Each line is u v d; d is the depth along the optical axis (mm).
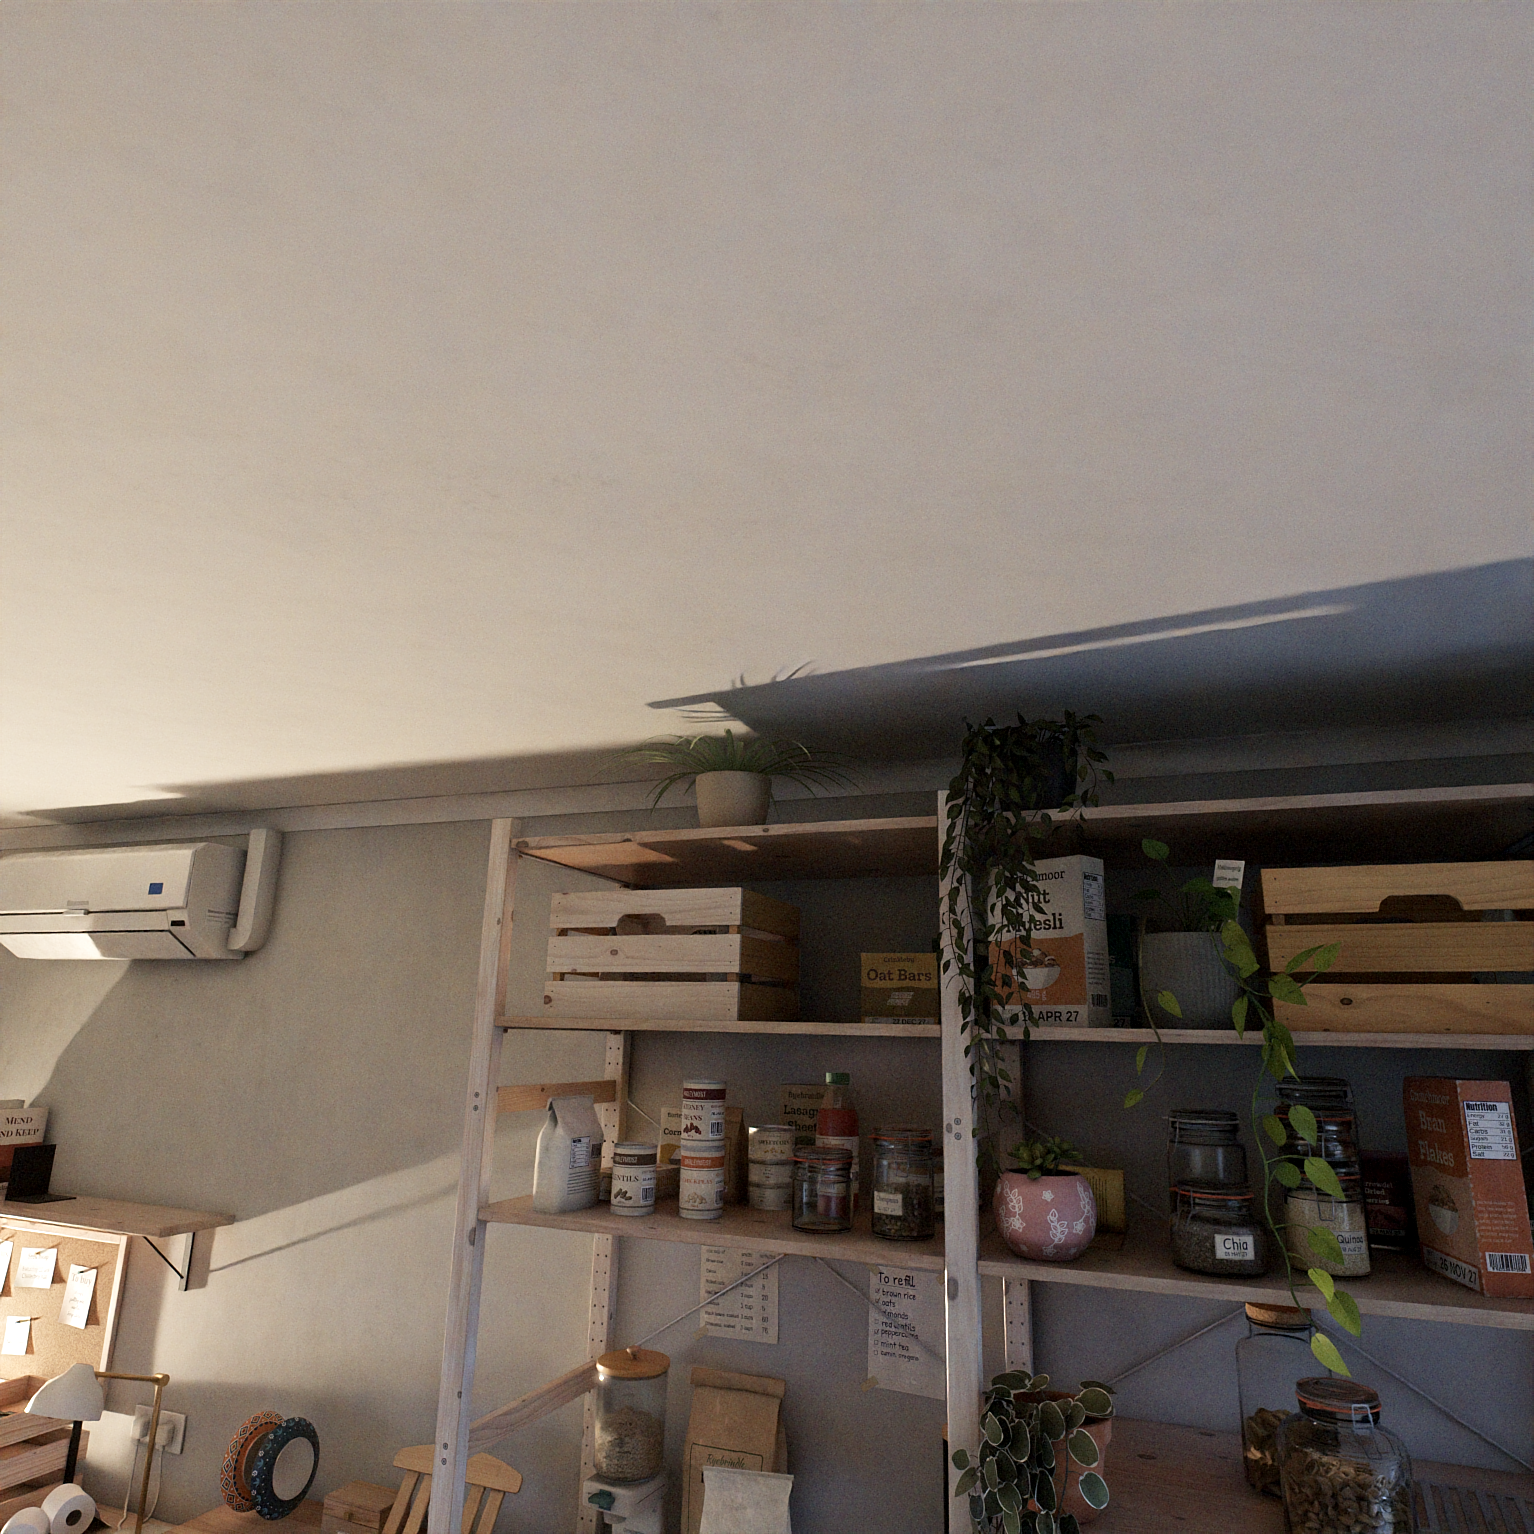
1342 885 1408
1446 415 933
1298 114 634
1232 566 1241
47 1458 2420
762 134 659
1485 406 918
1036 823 1576
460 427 992
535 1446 2136
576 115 649
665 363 890
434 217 734
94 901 2732
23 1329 2717
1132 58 601
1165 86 618
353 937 2644
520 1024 1807
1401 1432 1620
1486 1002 1314
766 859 1961
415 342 870
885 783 2202
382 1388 2298
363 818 2718
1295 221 718
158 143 676
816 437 995
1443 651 1488
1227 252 748
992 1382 1448
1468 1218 1323
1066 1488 1356
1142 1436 1665
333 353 886
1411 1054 1740
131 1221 2436
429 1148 2406
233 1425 2418
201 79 628
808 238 745
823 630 1469
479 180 701
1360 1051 1769
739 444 1010
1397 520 1122
